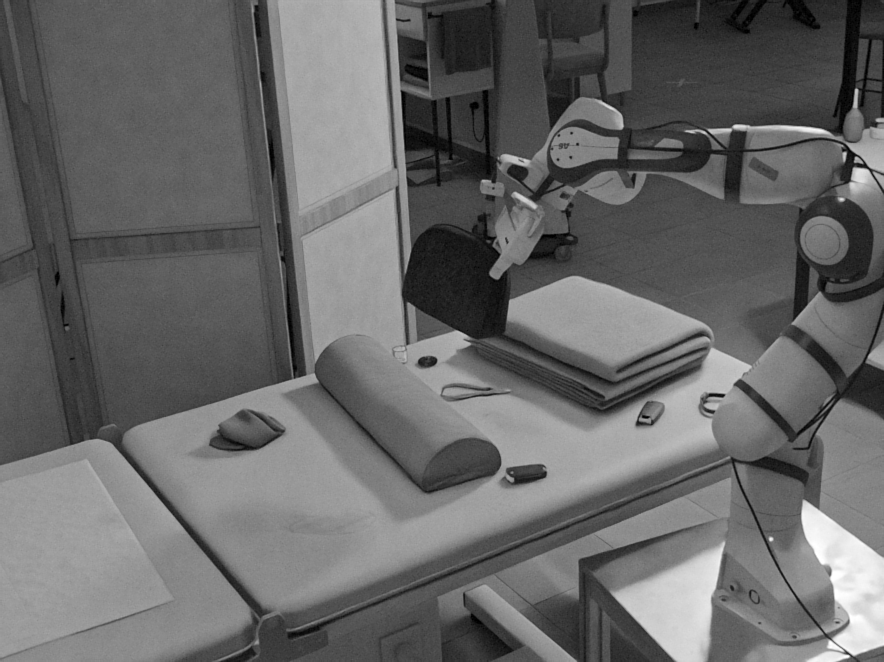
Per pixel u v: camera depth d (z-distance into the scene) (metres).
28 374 2.576
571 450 2.202
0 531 2.053
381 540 1.974
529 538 2.054
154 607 1.843
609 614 2.108
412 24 5.763
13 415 2.558
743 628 1.981
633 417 2.303
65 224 2.547
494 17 5.896
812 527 2.229
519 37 4.776
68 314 2.621
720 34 8.993
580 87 7.025
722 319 4.421
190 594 1.867
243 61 2.445
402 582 1.939
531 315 2.514
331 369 2.429
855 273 1.713
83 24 2.408
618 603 2.063
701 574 2.118
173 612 1.828
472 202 5.768
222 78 2.465
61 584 1.906
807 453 1.964
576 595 2.992
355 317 2.875
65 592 1.887
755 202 1.824
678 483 2.228
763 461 1.961
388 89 2.846
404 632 2.269
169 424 2.372
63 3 2.391
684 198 5.664
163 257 2.597
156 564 1.944
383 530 2.000
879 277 1.737
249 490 2.137
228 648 1.807
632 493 2.148
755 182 1.786
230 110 2.490
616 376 2.319
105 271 2.601
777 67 7.949
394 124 2.875
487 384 2.457
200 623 1.804
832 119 6.755
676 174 1.830
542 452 2.202
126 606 1.846
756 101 7.191
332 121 2.681
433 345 2.637
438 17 5.642
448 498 2.078
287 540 1.989
